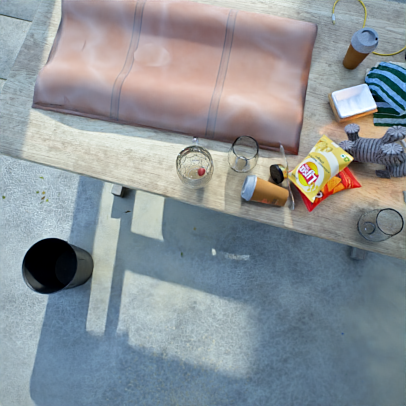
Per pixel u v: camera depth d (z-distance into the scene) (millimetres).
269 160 1015
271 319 1637
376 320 1634
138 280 1681
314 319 1636
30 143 1031
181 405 1557
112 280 1682
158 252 1711
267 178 1003
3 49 1973
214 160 1016
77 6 1090
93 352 1609
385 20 1120
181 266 1695
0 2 2044
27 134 1038
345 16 1124
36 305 1657
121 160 1018
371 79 1019
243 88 1047
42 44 1107
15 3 2042
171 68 1070
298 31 1048
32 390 1574
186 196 992
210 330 1628
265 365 1592
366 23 1118
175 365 1594
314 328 1627
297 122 999
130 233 1732
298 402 1557
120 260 1702
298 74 1069
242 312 1645
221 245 1717
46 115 1051
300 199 989
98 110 1029
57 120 1048
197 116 1004
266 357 1600
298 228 970
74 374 1588
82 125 1043
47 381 1582
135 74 1052
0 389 1576
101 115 1035
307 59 1071
